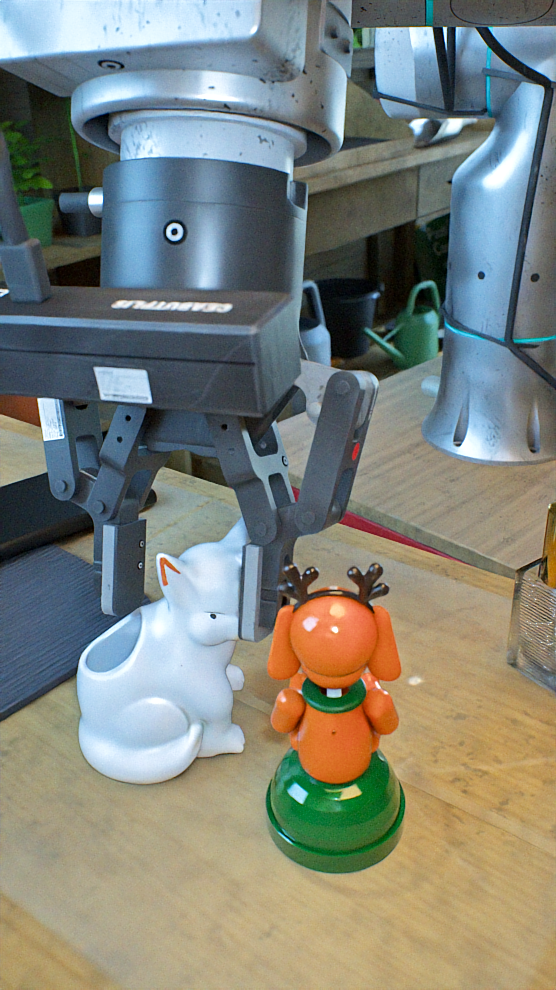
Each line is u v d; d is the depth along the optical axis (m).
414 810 0.331
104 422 1.722
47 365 0.252
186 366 0.234
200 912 0.295
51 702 0.393
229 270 0.287
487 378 0.817
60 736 0.373
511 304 0.764
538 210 0.738
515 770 0.347
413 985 0.270
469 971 0.273
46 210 1.558
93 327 0.239
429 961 0.277
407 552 0.495
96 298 0.256
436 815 0.328
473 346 0.812
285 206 0.295
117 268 0.296
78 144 1.758
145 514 0.547
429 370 1.077
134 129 0.294
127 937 0.288
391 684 0.395
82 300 0.256
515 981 0.270
